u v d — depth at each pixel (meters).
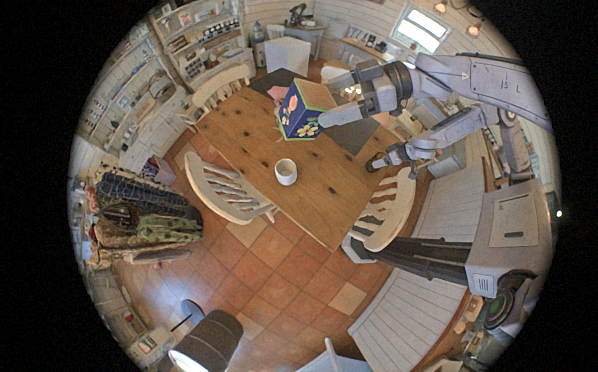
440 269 0.370
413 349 0.379
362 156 0.602
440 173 1.486
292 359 0.837
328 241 0.497
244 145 0.542
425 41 0.848
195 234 0.855
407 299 0.807
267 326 0.943
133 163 0.707
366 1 0.647
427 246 0.539
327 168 0.564
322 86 0.212
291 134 0.242
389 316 0.809
